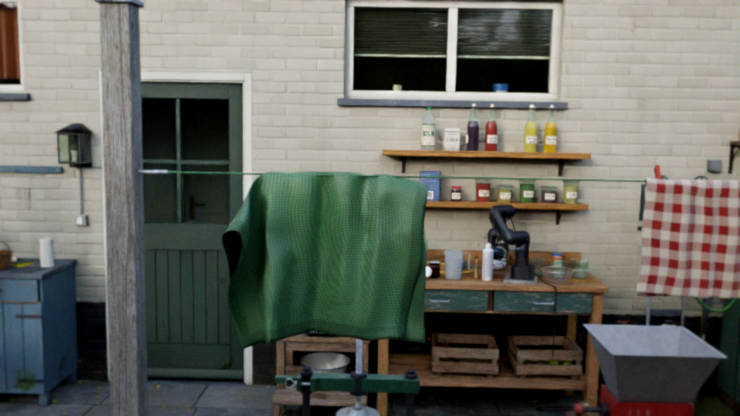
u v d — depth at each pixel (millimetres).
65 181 4731
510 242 4123
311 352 4831
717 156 4601
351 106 4625
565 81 4567
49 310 4442
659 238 1892
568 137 4610
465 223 4696
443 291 4131
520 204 4466
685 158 4608
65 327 4671
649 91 4561
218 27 4583
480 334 4785
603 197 4651
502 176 4655
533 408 4547
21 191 4748
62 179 4733
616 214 4664
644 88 4561
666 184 1874
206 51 4604
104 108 1869
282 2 4553
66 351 4693
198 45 4601
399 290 1920
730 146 4585
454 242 4715
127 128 1874
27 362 4384
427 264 4660
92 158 4709
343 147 4656
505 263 4525
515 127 4611
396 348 4813
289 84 4615
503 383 4258
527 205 4466
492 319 4771
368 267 1909
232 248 1896
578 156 4421
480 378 4346
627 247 4688
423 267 1926
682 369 2361
